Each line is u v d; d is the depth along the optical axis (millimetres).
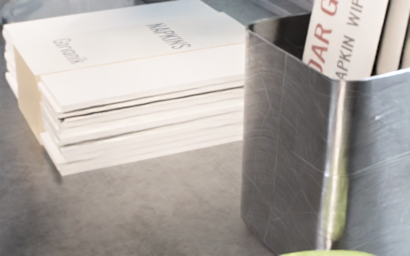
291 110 351
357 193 344
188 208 434
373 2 336
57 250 398
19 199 441
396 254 374
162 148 484
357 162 337
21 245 401
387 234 365
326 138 333
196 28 551
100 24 561
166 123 477
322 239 353
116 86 465
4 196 443
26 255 394
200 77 477
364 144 334
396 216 363
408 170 354
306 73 335
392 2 341
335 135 331
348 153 333
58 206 435
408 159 352
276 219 382
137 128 470
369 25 339
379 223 359
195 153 489
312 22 372
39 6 743
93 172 468
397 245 372
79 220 423
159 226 418
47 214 427
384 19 346
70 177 463
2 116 534
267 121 371
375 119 332
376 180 347
